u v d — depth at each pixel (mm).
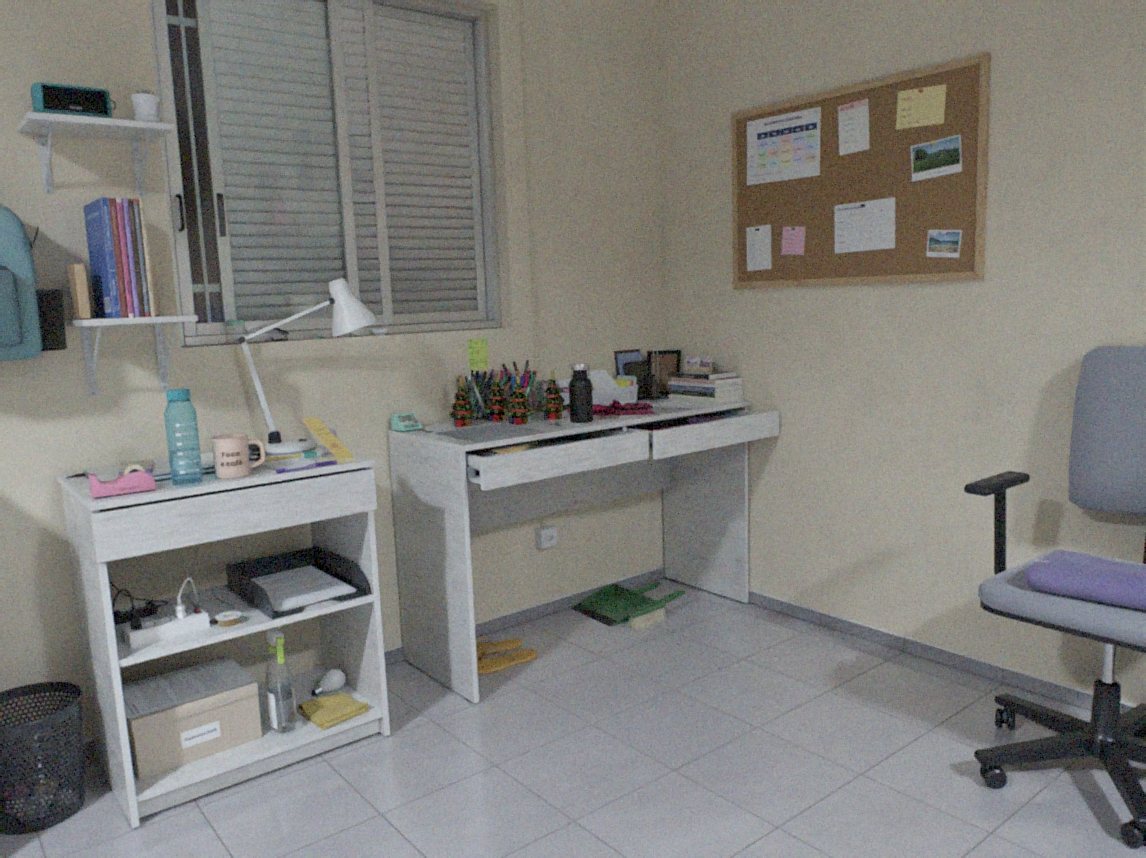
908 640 2731
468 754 2225
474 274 2999
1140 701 2228
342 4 2586
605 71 3120
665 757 2177
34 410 2116
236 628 2061
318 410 2572
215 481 1997
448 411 2851
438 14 2805
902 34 2509
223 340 2442
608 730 2324
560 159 3033
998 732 2233
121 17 2149
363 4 2626
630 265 3285
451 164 2905
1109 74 2109
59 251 2116
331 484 2140
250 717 2169
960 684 2513
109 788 2117
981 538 2512
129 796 1928
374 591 2261
